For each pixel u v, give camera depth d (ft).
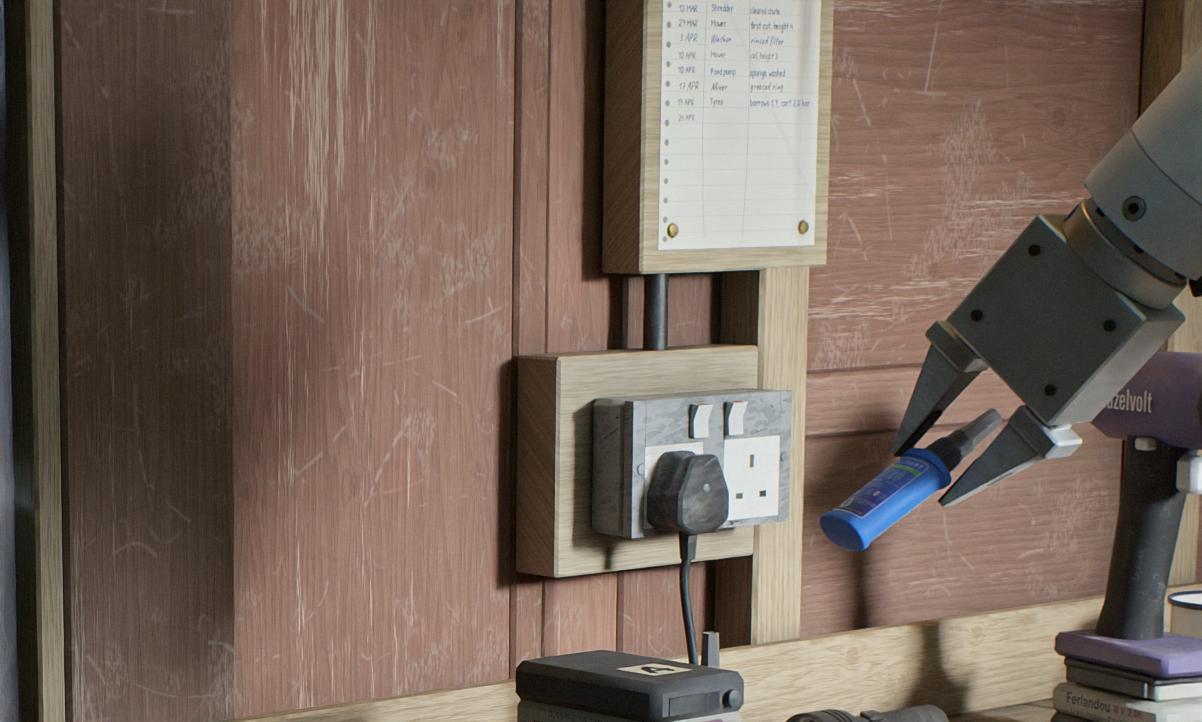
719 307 6.784
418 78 6.178
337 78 6.051
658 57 6.383
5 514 5.756
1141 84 7.572
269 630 6.132
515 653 6.548
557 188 6.449
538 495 6.424
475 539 6.440
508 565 6.508
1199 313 7.635
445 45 6.209
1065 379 5.065
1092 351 5.031
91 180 5.541
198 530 5.796
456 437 6.369
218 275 5.744
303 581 6.169
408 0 6.135
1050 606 7.349
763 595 6.804
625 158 6.436
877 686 6.995
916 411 5.302
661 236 6.457
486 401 6.407
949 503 5.297
